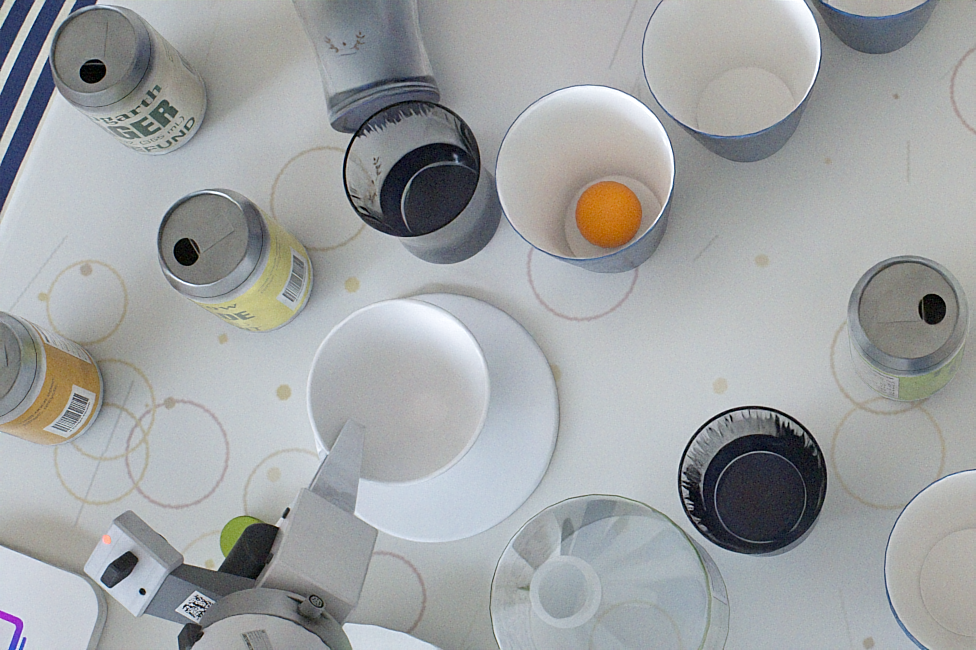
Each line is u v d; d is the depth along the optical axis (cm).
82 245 119.3
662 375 116.7
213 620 87.1
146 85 110.9
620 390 116.6
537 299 118.0
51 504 115.4
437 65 121.7
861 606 113.2
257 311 111.8
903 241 118.4
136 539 87.5
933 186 119.2
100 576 88.4
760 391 116.4
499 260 118.6
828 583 113.6
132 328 118.0
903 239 118.5
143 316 118.1
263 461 115.8
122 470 115.8
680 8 112.1
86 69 115.9
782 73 119.9
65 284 118.7
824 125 120.3
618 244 116.1
